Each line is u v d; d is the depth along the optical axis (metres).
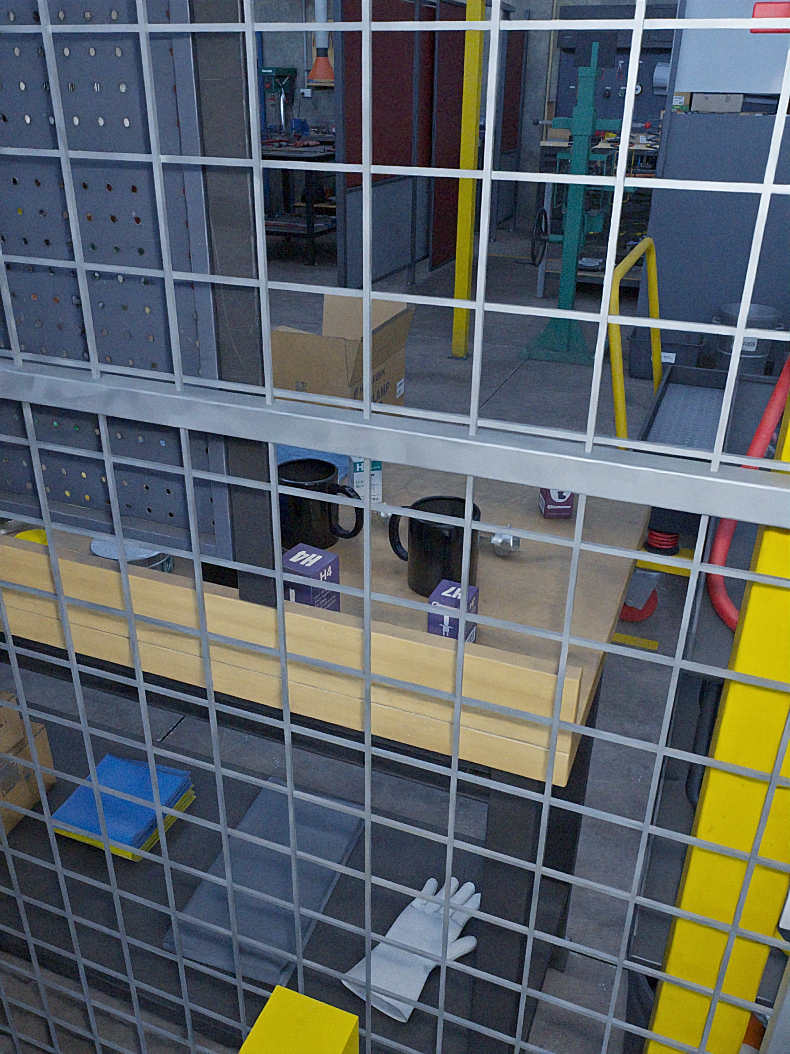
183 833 1.606
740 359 4.545
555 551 1.117
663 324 0.504
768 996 0.856
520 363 5.025
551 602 1.007
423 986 1.341
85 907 1.460
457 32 6.770
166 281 0.612
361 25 0.498
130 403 0.655
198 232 0.702
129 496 0.875
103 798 1.619
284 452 1.391
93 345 0.660
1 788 1.562
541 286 6.506
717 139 4.458
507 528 0.599
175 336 0.628
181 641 0.904
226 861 0.860
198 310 0.732
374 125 5.801
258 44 9.676
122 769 1.684
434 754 0.899
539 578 1.056
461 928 1.415
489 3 7.286
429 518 0.617
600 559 1.100
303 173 10.157
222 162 0.564
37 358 0.689
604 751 2.114
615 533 1.164
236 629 0.868
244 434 0.628
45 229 0.780
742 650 0.625
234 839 1.569
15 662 0.857
